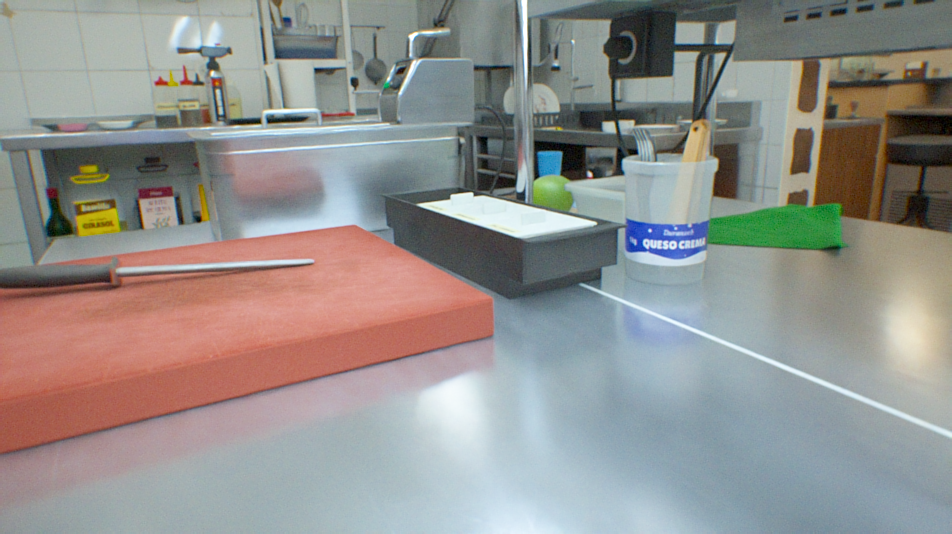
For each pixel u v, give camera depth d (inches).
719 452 17.12
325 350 22.38
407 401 20.60
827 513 14.56
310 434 18.77
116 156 91.77
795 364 22.36
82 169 72.96
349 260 32.18
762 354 23.28
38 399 18.35
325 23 187.71
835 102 173.07
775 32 29.38
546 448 17.59
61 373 19.58
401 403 20.48
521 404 20.13
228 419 19.84
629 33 37.56
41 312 25.58
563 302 29.82
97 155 90.63
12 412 18.11
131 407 19.63
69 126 69.38
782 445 17.36
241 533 14.56
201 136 40.90
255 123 79.22
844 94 170.54
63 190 89.61
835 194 123.39
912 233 40.98
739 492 15.41
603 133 111.84
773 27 29.43
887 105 161.47
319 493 15.93
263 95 99.44
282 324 23.21
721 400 19.96
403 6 197.70
